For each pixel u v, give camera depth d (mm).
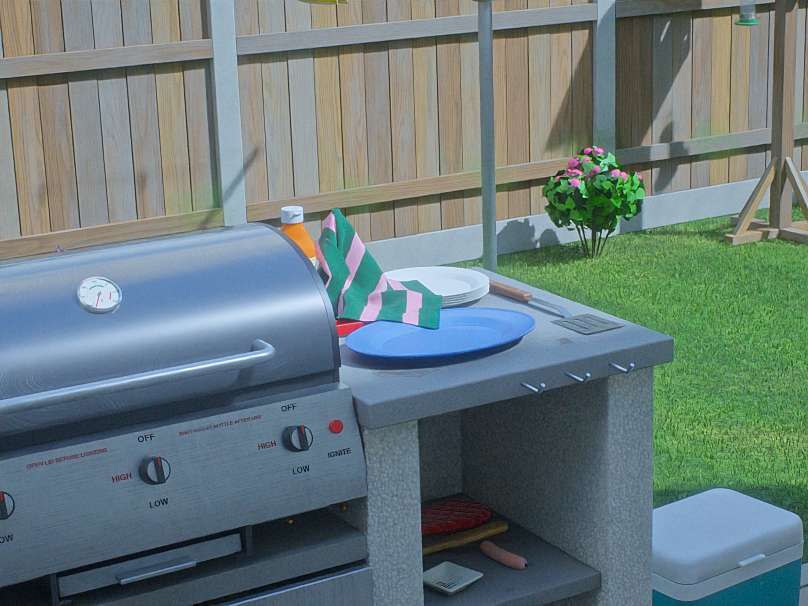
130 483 2434
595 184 6917
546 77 7178
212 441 2501
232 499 2508
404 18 6763
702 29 7554
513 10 7023
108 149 6247
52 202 6181
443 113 6954
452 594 2903
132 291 2519
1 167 6055
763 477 4631
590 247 7336
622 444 2903
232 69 6396
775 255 7043
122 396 2454
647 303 6423
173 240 2692
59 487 2384
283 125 6594
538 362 2759
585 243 7096
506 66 7066
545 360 2768
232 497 2507
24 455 2367
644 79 7453
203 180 6467
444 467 3328
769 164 7397
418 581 2743
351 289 3073
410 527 2711
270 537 2682
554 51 7174
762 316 6197
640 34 7387
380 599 2712
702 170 7734
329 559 2650
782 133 7262
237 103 6437
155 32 6241
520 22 7014
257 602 2572
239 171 6504
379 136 6826
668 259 7033
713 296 6488
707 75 7627
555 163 7264
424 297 3050
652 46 7437
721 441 4915
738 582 3406
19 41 5986
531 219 7293
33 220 6156
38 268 2549
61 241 6197
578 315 3017
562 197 6964
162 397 2486
